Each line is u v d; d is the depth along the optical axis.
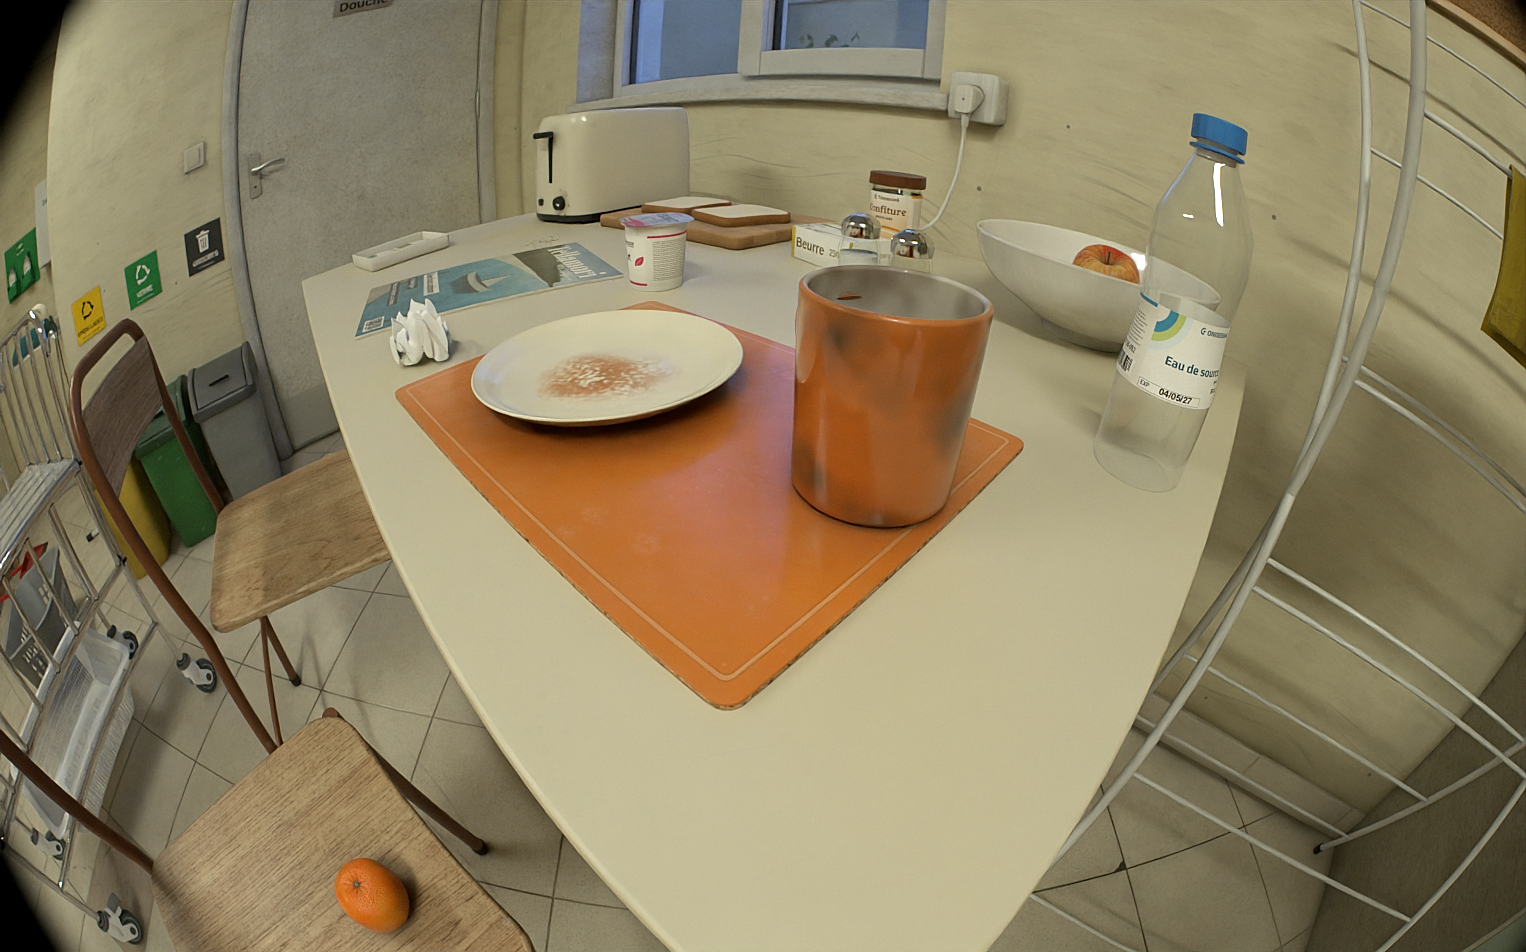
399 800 0.374
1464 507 0.408
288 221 1.228
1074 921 0.575
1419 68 0.109
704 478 0.284
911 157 0.881
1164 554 0.261
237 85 0.798
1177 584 0.242
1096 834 0.795
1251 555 0.504
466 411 0.329
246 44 0.729
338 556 0.603
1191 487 0.314
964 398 0.232
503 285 0.554
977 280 0.657
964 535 0.267
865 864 0.142
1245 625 0.763
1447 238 0.320
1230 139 0.199
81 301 0.612
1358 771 0.612
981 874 0.138
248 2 0.628
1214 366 0.261
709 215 0.744
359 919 0.245
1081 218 0.738
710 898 0.131
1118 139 0.640
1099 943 0.623
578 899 0.685
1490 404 0.336
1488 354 0.319
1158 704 0.925
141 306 0.863
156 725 0.634
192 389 1.010
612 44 1.394
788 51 1.035
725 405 0.346
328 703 0.869
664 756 0.169
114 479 0.312
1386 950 0.250
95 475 0.261
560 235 0.782
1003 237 0.567
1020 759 0.171
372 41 1.102
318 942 0.233
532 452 0.295
